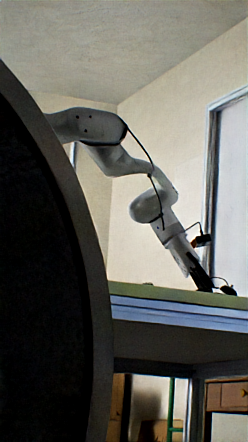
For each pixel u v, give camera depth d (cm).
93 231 168.6
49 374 172.6
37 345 175.6
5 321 181.7
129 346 335.3
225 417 514.9
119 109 692.4
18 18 565.3
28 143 164.2
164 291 231.7
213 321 236.2
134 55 607.6
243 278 374.5
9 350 180.9
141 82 651.0
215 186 402.1
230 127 398.8
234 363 360.2
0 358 182.4
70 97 685.8
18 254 177.0
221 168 399.9
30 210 171.4
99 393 166.2
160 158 623.2
